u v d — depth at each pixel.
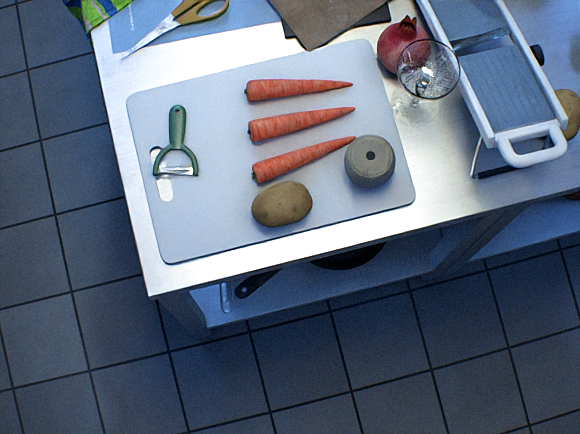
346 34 1.586
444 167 1.541
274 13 1.593
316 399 2.352
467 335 2.384
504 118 1.388
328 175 1.524
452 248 1.965
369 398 2.352
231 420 2.341
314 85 1.534
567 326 2.388
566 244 2.431
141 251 1.512
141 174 1.537
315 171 1.525
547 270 2.417
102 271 2.414
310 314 2.394
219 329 2.386
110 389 2.354
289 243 1.515
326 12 1.580
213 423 2.339
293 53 1.579
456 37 1.490
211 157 1.529
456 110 1.560
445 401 2.351
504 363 2.370
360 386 2.358
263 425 2.338
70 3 1.631
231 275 1.505
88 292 2.403
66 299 2.398
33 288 2.403
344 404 2.349
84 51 2.533
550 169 1.541
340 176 1.524
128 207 1.526
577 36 1.589
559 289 2.408
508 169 1.531
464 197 1.531
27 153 2.475
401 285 2.409
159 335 2.382
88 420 2.337
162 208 1.512
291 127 1.515
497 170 1.530
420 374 2.364
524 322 2.391
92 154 2.475
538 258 2.424
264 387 2.357
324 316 2.393
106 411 2.343
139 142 1.534
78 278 2.410
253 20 1.590
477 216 1.548
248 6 1.595
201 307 2.206
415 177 1.537
